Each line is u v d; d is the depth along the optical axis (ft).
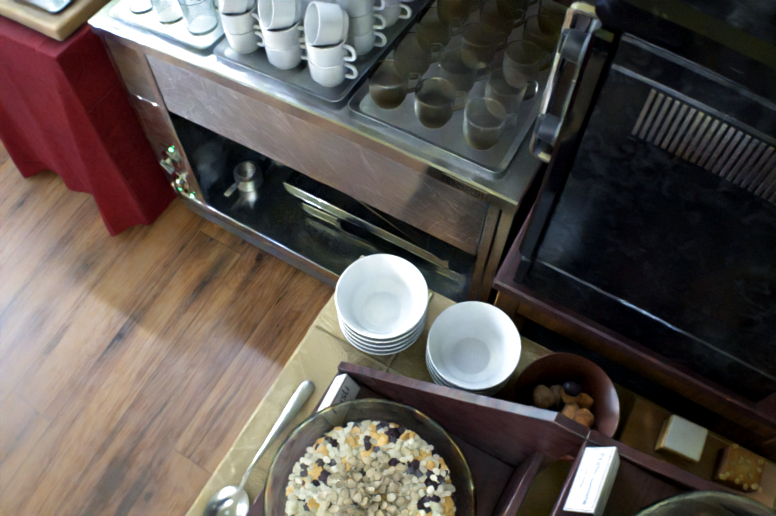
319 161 4.229
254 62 3.930
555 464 2.956
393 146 3.578
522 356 3.246
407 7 3.939
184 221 6.634
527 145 3.583
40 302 6.131
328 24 3.336
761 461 2.687
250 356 5.864
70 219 6.661
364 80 3.846
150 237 6.533
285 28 3.802
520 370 3.207
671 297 2.443
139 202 6.085
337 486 2.353
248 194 6.207
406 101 3.740
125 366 5.793
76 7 4.345
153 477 5.260
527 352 3.257
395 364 3.228
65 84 4.563
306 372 3.205
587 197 2.255
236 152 6.282
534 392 2.929
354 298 3.091
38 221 6.653
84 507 5.090
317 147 4.093
